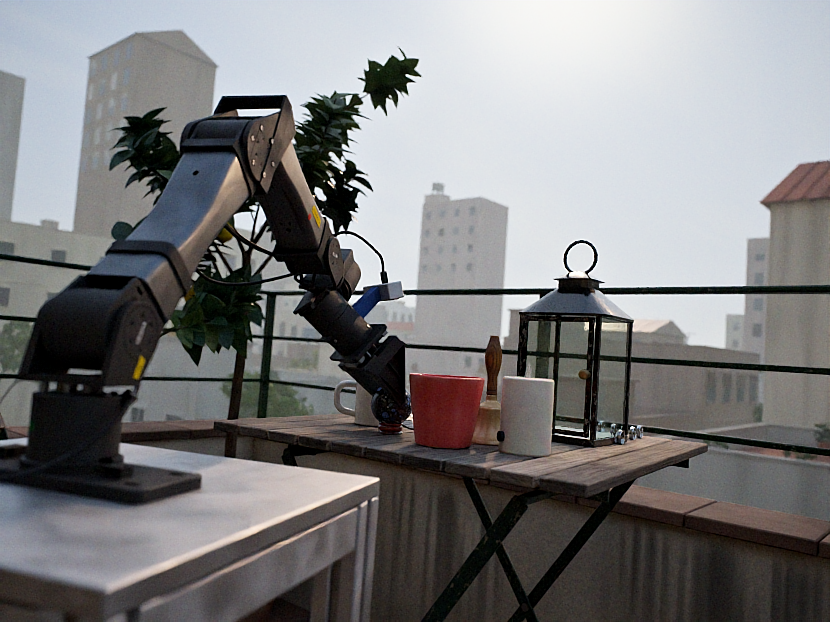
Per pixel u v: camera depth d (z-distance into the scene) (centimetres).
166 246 57.5
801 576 132.1
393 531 200.1
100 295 52.3
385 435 101.4
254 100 77.8
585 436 103.7
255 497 50.2
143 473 51.2
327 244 92.6
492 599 176.3
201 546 37.5
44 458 49.1
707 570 143.2
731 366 152.5
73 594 31.0
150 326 54.6
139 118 195.8
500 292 192.6
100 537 37.9
